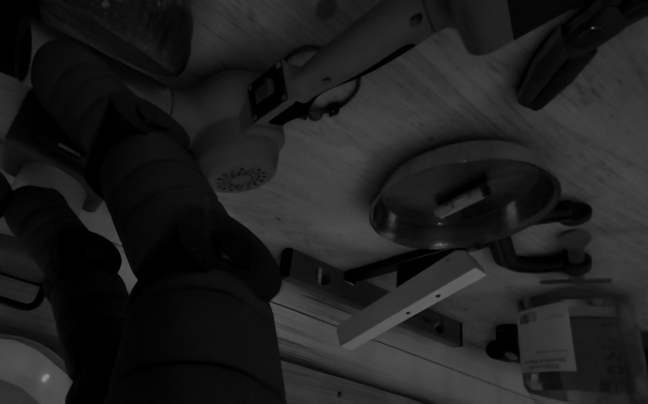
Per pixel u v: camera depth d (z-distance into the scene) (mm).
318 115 304
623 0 194
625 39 220
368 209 423
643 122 265
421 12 178
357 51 199
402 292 479
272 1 236
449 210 354
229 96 249
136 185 51
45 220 84
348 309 667
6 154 349
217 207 54
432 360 744
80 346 70
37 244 83
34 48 187
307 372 566
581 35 210
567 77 233
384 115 298
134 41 197
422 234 405
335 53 205
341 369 628
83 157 350
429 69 256
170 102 250
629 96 250
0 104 388
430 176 337
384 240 480
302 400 551
